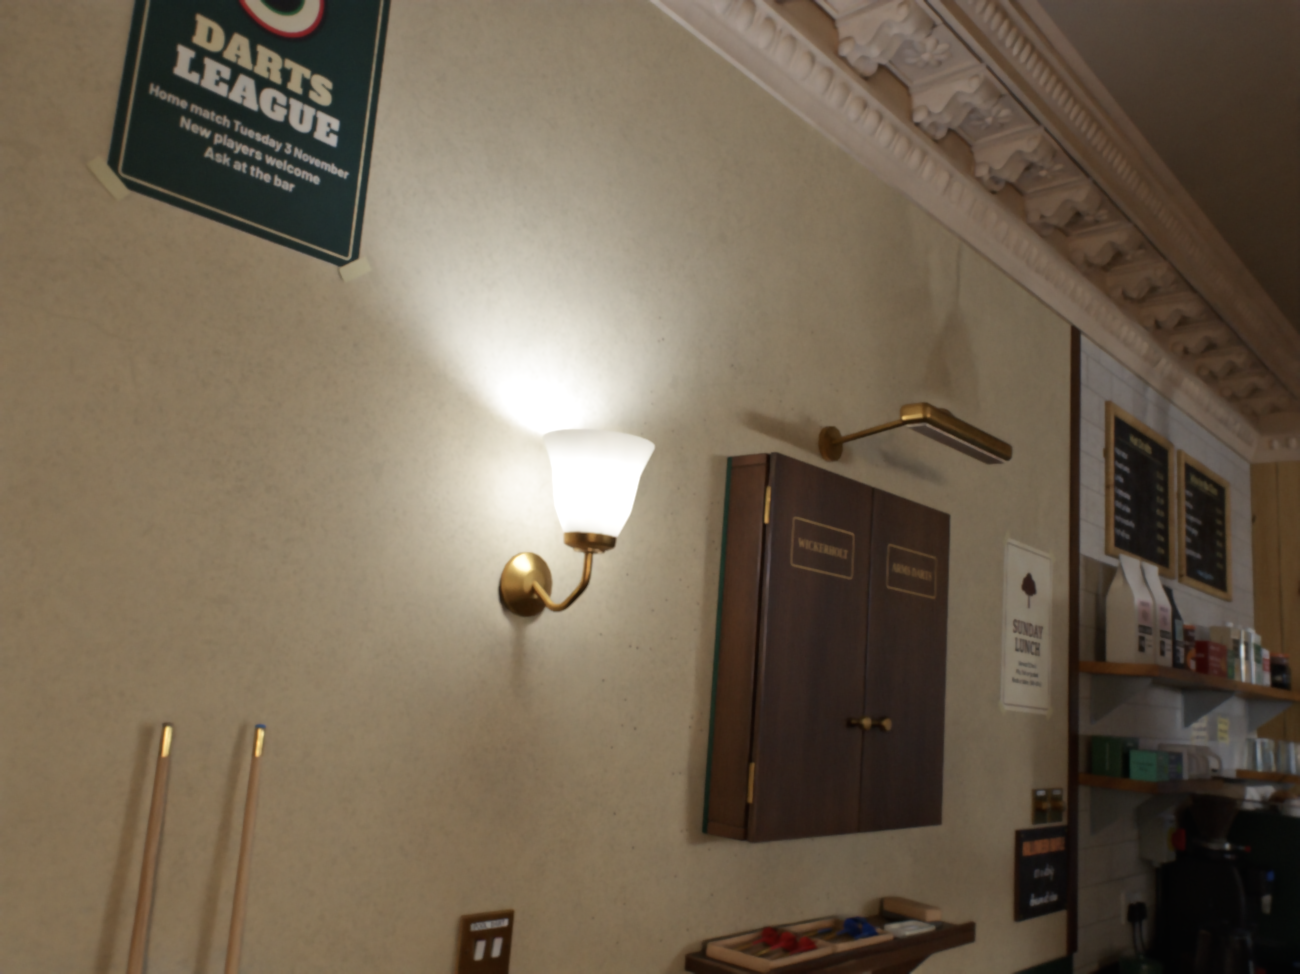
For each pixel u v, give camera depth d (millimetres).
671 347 1719
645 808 1603
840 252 2127
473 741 1373
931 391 2378
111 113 1086
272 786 1167
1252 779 4052
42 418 1019
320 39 1271
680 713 1677
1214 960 2685
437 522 1354
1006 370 2687
